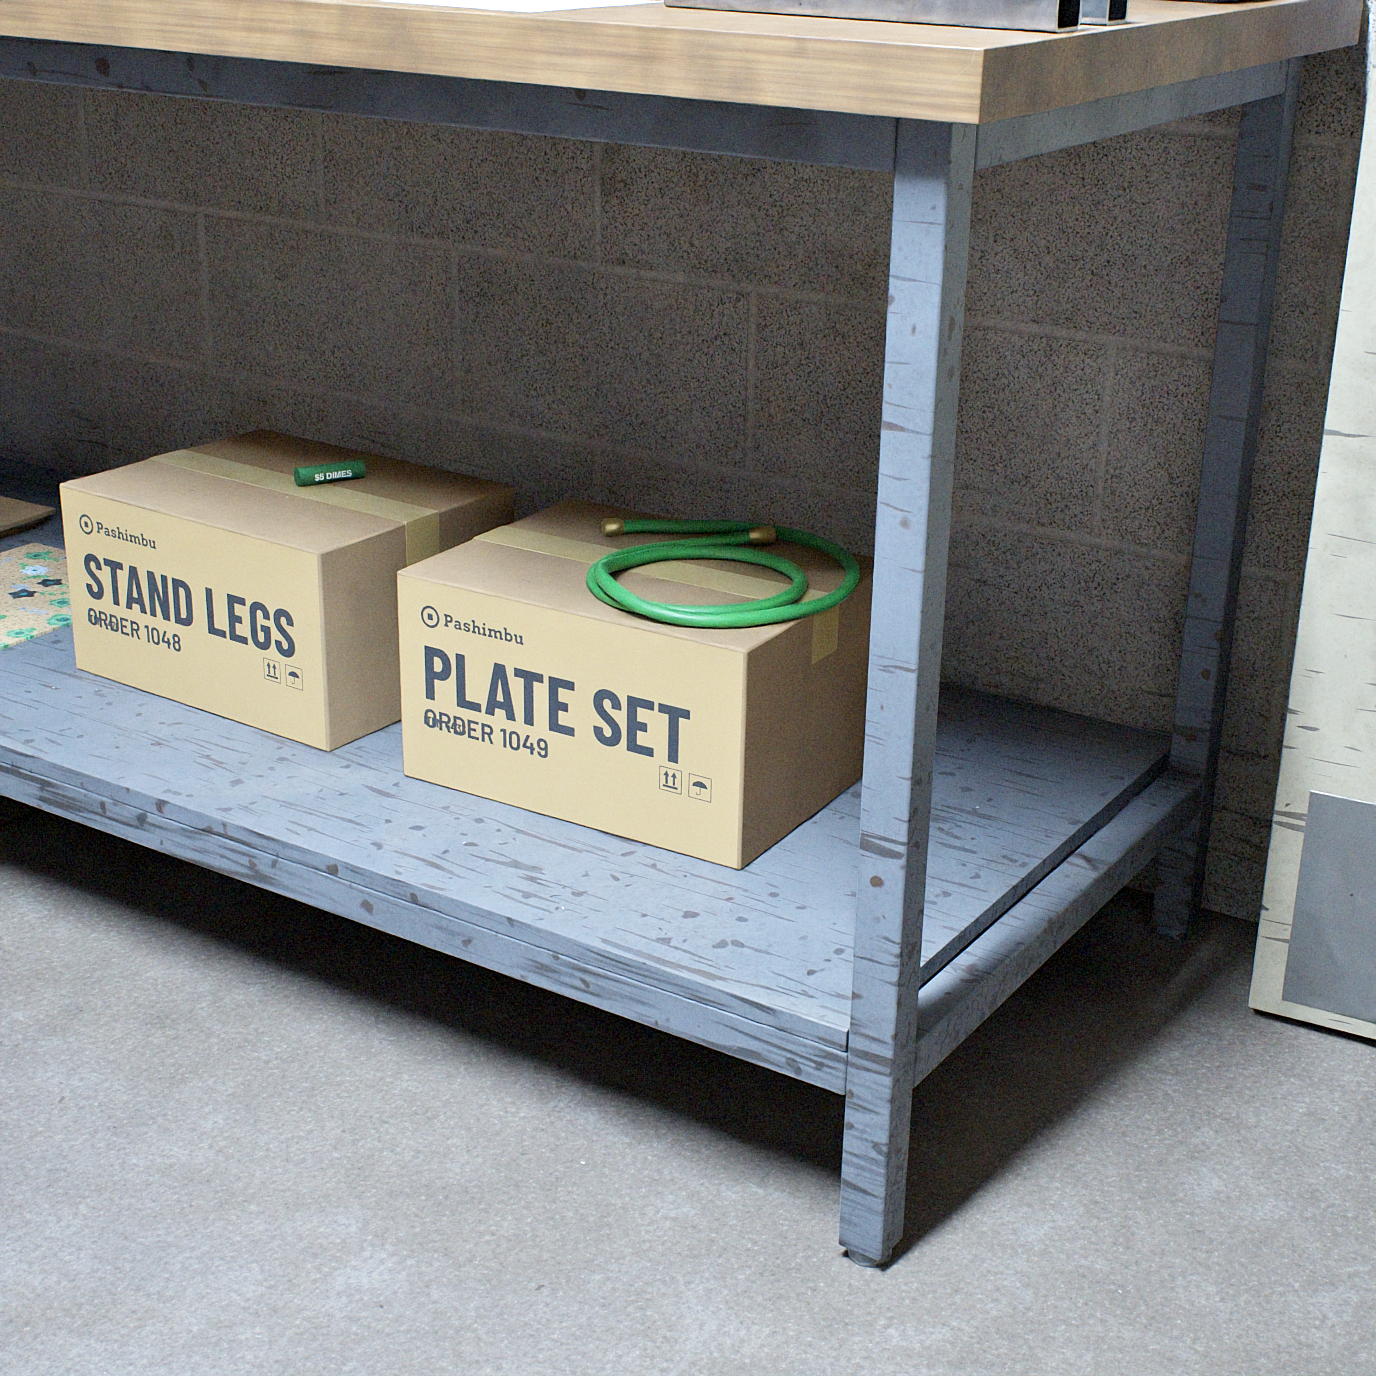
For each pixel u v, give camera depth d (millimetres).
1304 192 1919
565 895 1759
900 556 1418
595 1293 1594
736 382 2313
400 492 2130
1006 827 1896
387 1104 1827
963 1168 1753
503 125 1491
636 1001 1672
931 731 1480
